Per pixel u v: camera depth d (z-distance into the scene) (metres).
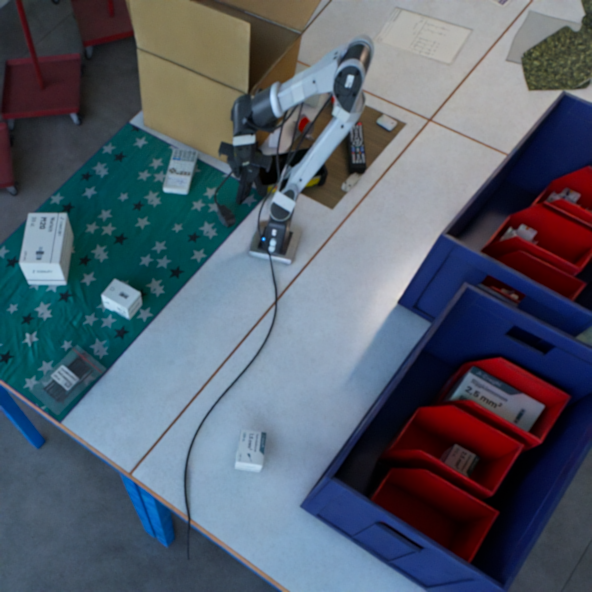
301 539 1.021
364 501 0.811
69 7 2.841
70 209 1.306
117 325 1.194
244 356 1.151
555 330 0.879
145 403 1.131
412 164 1.284
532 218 1.099
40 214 1.209
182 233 1.262
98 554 1.909
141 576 1.875
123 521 1.941
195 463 1.082
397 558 0.928
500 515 0.941
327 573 0.999
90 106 2.601
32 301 1.229
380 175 1.280
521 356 0.964
